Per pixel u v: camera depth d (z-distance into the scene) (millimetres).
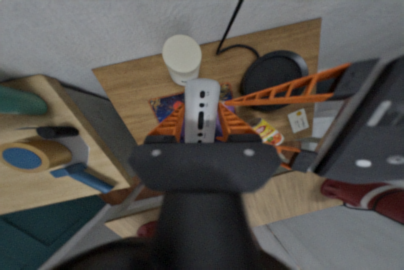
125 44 197
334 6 214
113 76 245
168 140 90
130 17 155
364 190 327
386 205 288
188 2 152
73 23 147
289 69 252
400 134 60
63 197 338
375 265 534
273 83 261
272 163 62
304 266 587
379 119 63
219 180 55
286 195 411
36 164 237
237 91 276
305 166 94
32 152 227
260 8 184
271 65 246
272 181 378
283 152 1362
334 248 624
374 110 64
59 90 242
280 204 428
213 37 226
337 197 400
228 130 96
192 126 154
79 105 285
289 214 457
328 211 831
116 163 322
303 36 242
